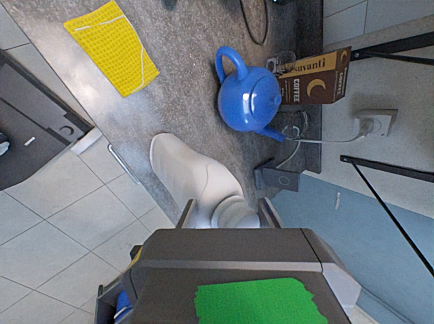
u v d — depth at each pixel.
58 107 0.767
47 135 0.794
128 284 0.084
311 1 0.402
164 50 0.312
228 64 0.386
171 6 0.295
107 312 1.254
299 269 0.071
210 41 0.349
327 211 0.938
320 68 0.379
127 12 0.268
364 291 1.037
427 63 0.236
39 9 0.223
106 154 1.091
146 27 0.287
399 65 0.357
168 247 0.085
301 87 0.435
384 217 0.686
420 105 0.364
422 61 0.244
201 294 0.064
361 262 0.943
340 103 0.488
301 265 0.071
